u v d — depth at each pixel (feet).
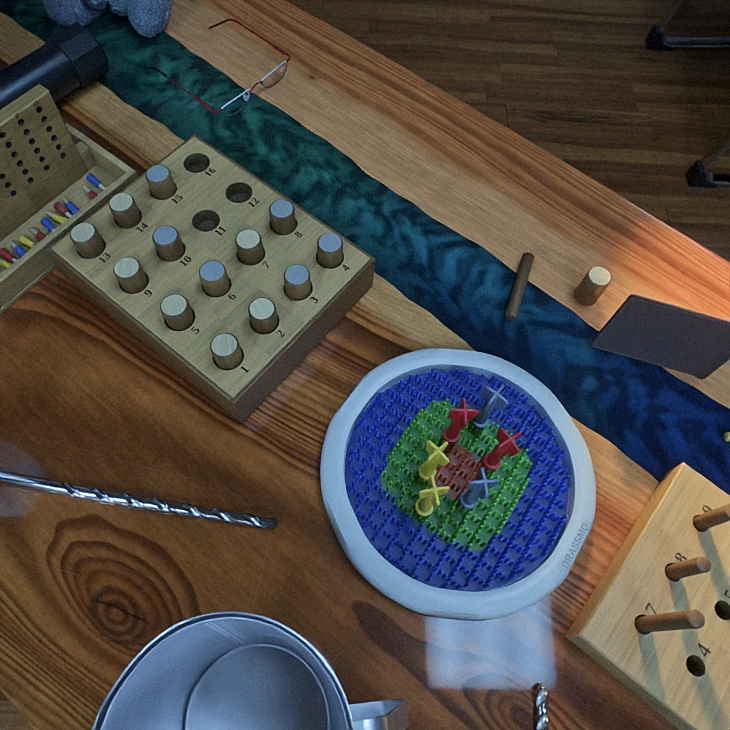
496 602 1.578
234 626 1.235
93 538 1.689
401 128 2.413
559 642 1.605
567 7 6.784
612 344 1.955
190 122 2.395
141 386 1.894
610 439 1.862
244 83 2.501
